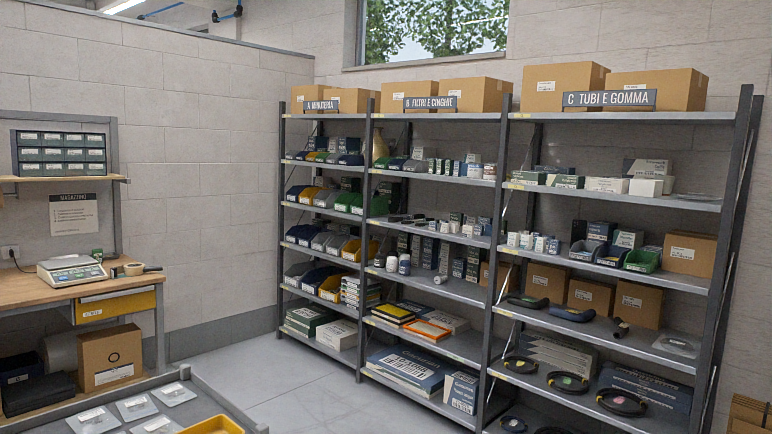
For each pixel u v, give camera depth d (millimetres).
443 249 3163
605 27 2504
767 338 2141
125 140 3120
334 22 3928
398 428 2881
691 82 1943
